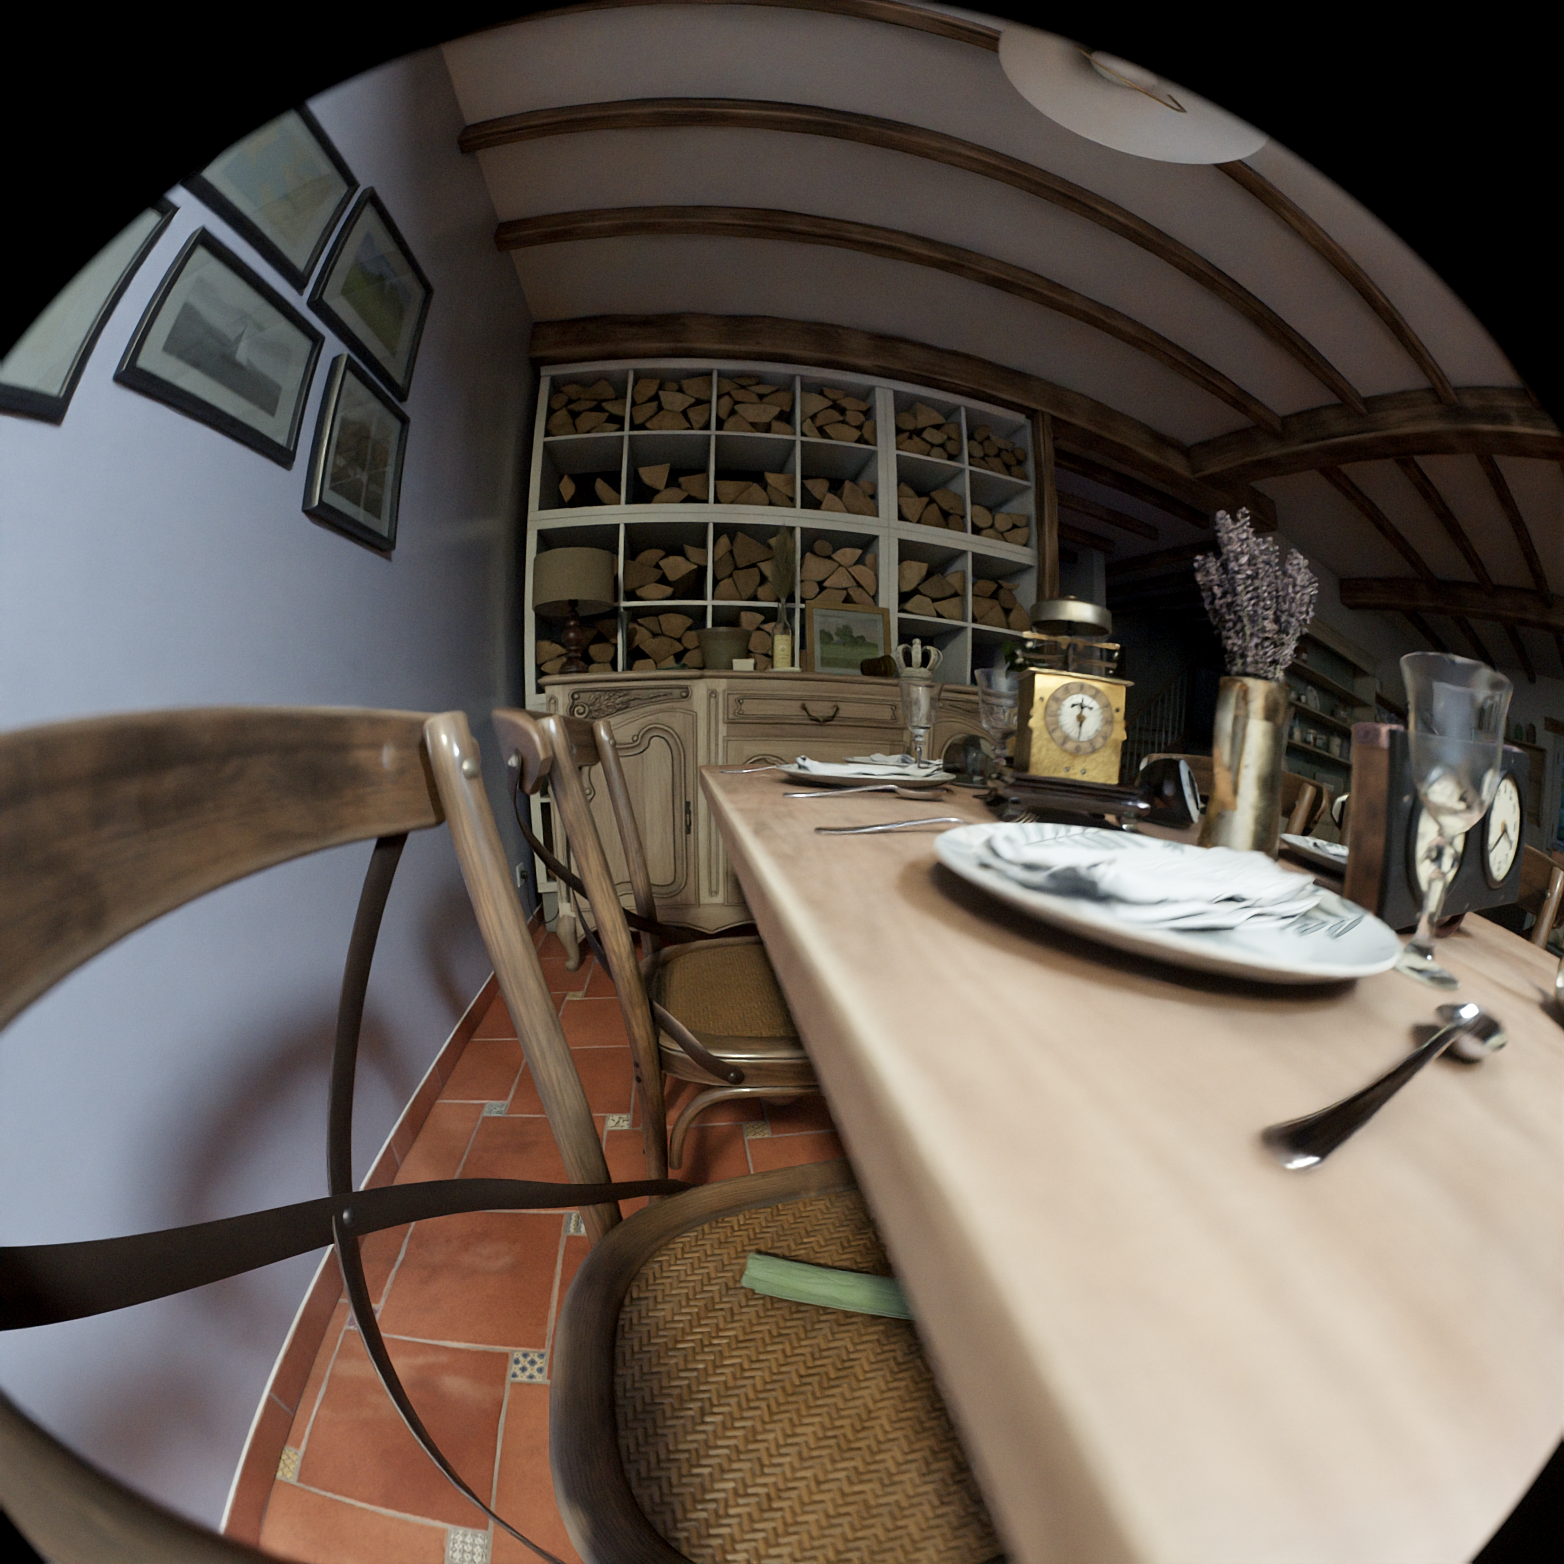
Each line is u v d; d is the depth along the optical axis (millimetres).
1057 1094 126
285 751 251
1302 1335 51
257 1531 254
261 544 526
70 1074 284
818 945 221
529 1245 910
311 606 708
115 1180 319
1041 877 242
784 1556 196
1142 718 6666
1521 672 1431
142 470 233
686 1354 334
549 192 621
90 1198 272
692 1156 1176
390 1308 721
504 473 1564
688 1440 271
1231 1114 110
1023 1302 75
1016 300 1156
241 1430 353
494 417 1329
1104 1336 64
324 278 302
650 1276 402
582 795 579
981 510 2037
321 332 404
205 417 282
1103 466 2381
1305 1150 87
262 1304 514
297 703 726
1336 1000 161
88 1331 194
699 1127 1270
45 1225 194
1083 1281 75
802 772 763
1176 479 1972
